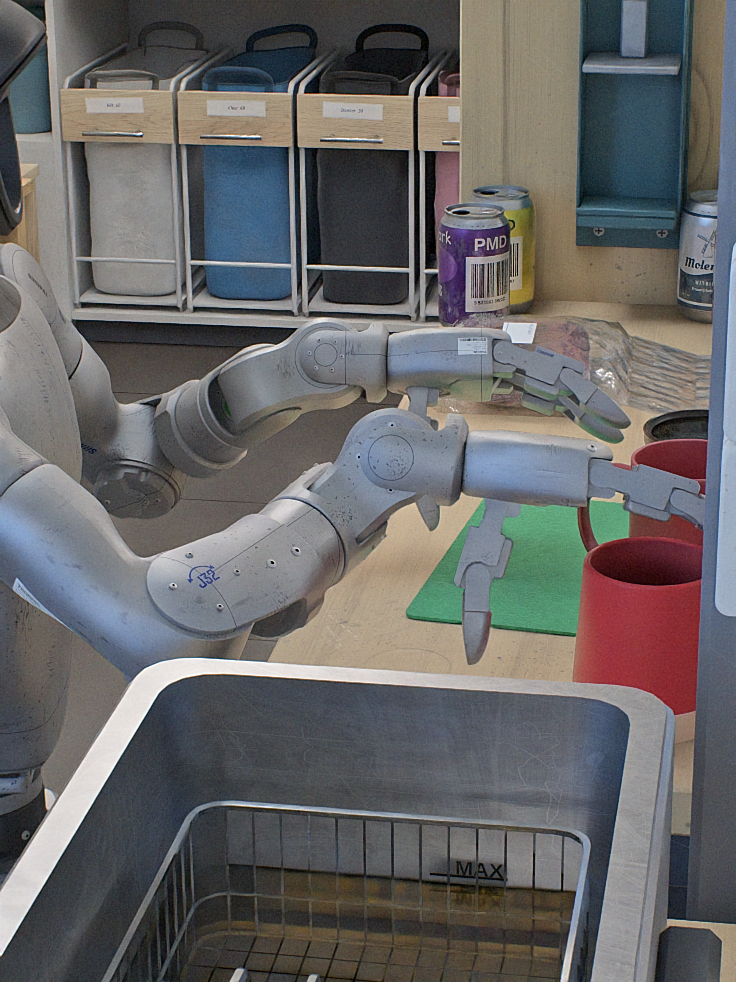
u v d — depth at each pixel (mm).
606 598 1313
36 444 1354
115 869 908
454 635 1484
